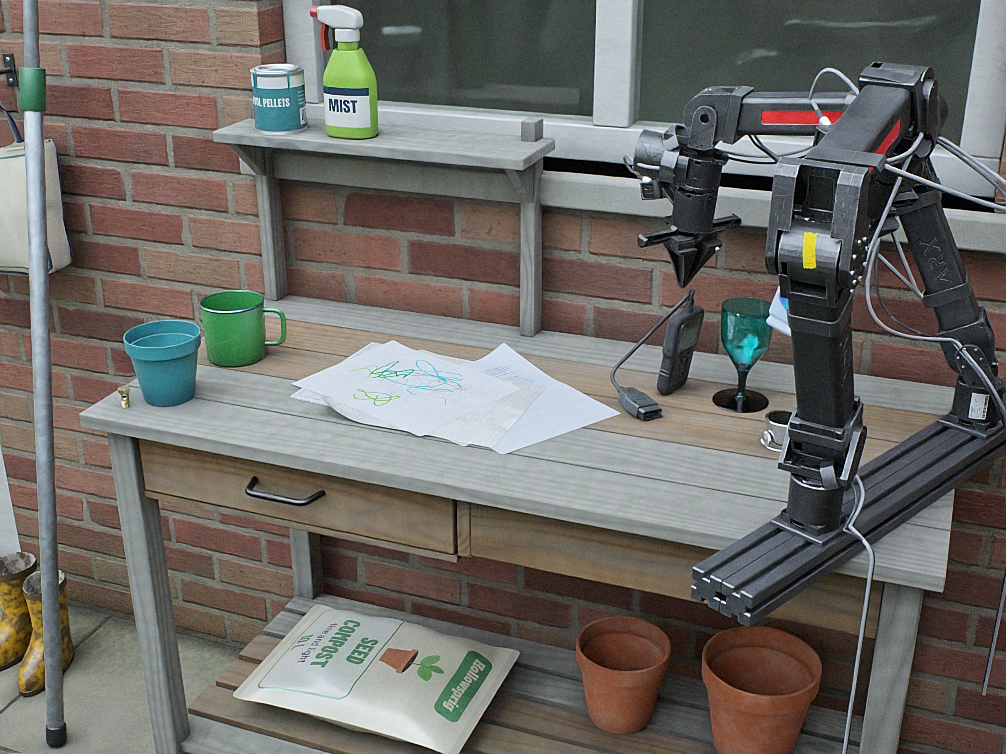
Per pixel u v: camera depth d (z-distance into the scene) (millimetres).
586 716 2113
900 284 1842
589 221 1988
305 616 2310
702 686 2186
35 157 2083
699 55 3304
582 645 2097
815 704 2184
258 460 1689
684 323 1774
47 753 2360
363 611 2401
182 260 2320
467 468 1624
